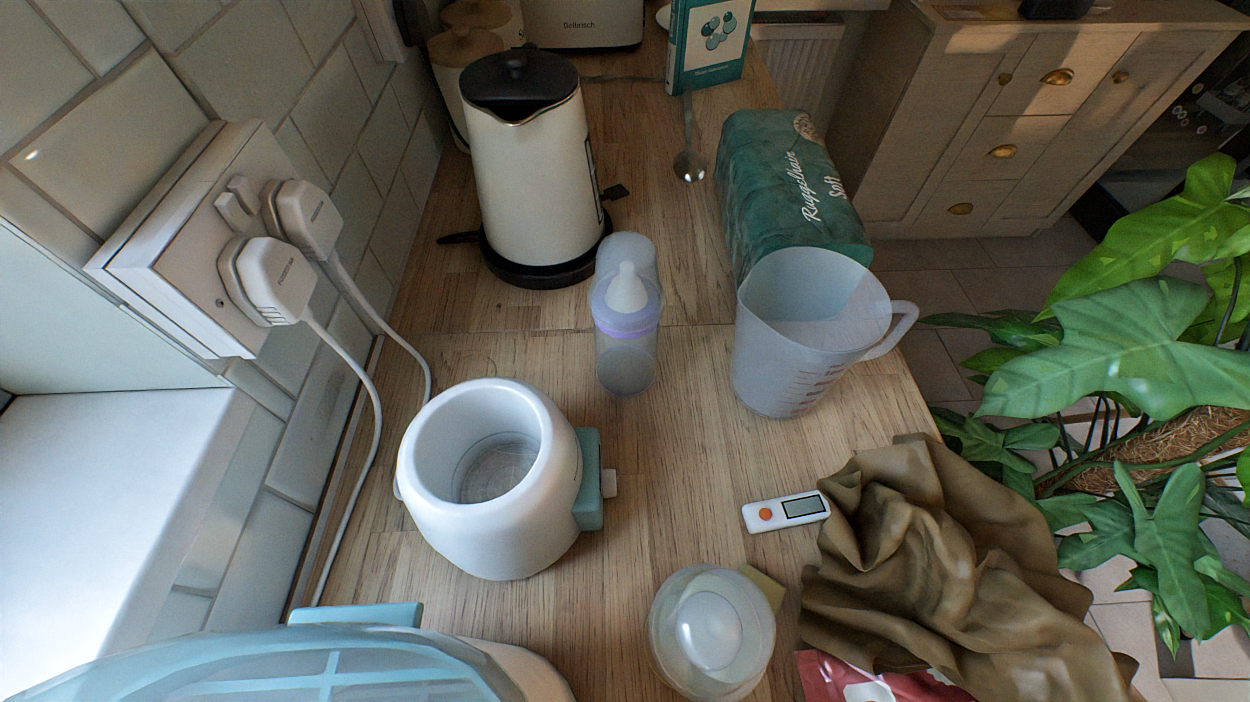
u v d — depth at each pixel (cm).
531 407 33.7
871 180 168.5
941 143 158.5
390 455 45.2
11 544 27.1
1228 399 59.4
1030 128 154.7
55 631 24.6
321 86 44.1
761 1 136.9
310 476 41.1
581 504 35.0
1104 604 119.0
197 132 31.0
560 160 47.0
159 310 26.4
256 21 36.1
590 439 38.1
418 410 48.1
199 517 30.0
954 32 128.1
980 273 187.3
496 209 51.1
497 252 56.9
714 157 75.1
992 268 189.0
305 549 40.2
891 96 149.2
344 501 42.6
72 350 29.1
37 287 24.5
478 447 40.6
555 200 49.7
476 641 21.6
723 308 56.5
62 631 24.6
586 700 34.3
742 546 40.7
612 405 48.6
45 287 24.5
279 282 29.2
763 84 89.4
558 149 46.1
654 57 95.6
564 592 38.5
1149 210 74.1
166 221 25.8
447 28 71.1
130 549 27.0
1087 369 67.6
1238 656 112.7
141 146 27.2
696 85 86.8
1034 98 146.2
